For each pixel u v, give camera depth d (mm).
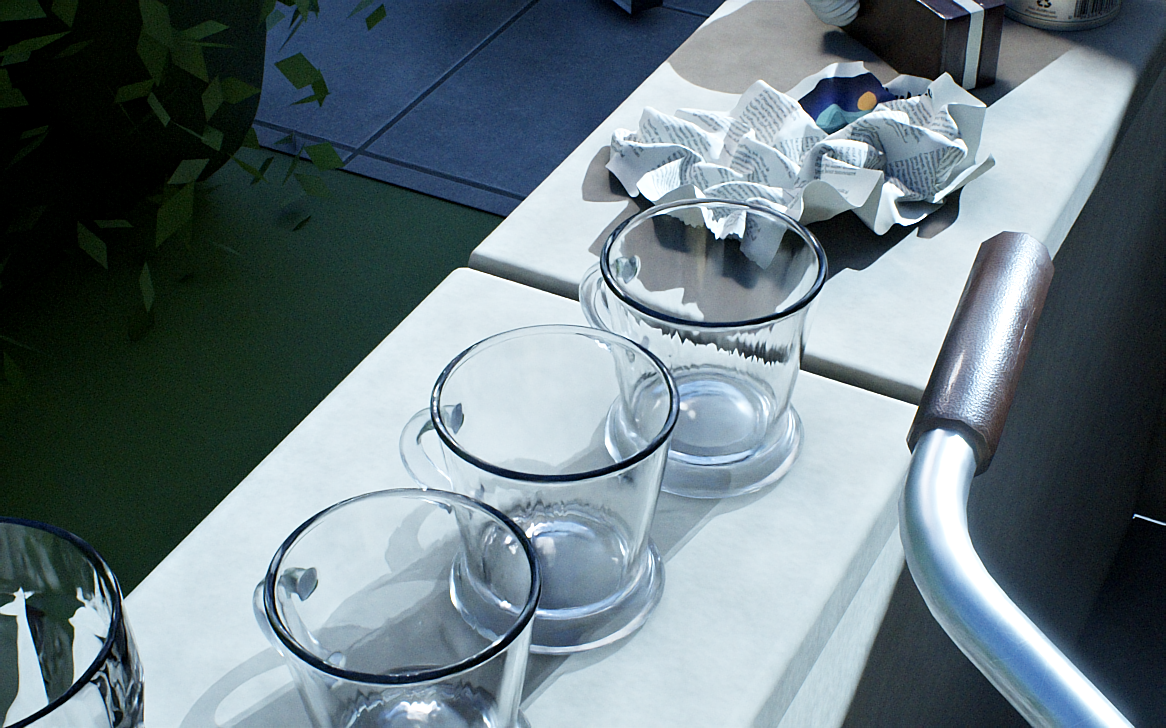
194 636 745
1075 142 1032
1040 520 1453
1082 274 1281
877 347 890
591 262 943
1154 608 2036
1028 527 1405
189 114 2308
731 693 723
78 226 2340
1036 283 704
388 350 888
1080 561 1786
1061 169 1010
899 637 1073
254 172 2460
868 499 809
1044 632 1696
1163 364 1939
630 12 3033
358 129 2798
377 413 852
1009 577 1394
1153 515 2139
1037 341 1196
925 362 881
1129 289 1524
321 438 839
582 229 965
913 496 617
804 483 816
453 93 2878
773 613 756
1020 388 1190
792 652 746
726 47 1112
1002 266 705
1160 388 1983
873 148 970
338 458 828
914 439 648
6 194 2323
